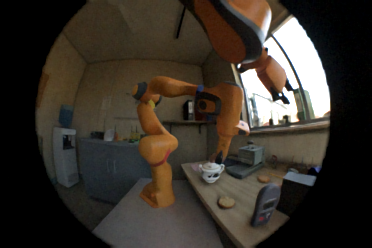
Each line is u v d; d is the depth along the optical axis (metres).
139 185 0.463
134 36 0.952
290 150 0.303
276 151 0.410
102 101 1.157
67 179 0.429
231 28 0.071
